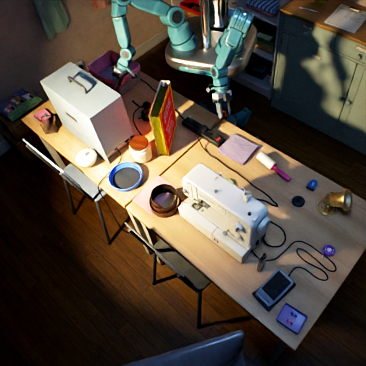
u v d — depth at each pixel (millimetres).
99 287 2329
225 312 2168
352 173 2650
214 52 1997
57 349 2128
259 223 1387
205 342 1411
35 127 2168
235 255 1534
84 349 2117
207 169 1513
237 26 1538
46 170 2933
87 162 1888
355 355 1957
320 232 1614
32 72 2896
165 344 2096
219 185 1461
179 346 2083
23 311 2279
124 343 2119
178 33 1963
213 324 2135
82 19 2974
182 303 2222
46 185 2845
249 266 1553
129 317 2203
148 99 2219
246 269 1547
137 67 2218
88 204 2706
